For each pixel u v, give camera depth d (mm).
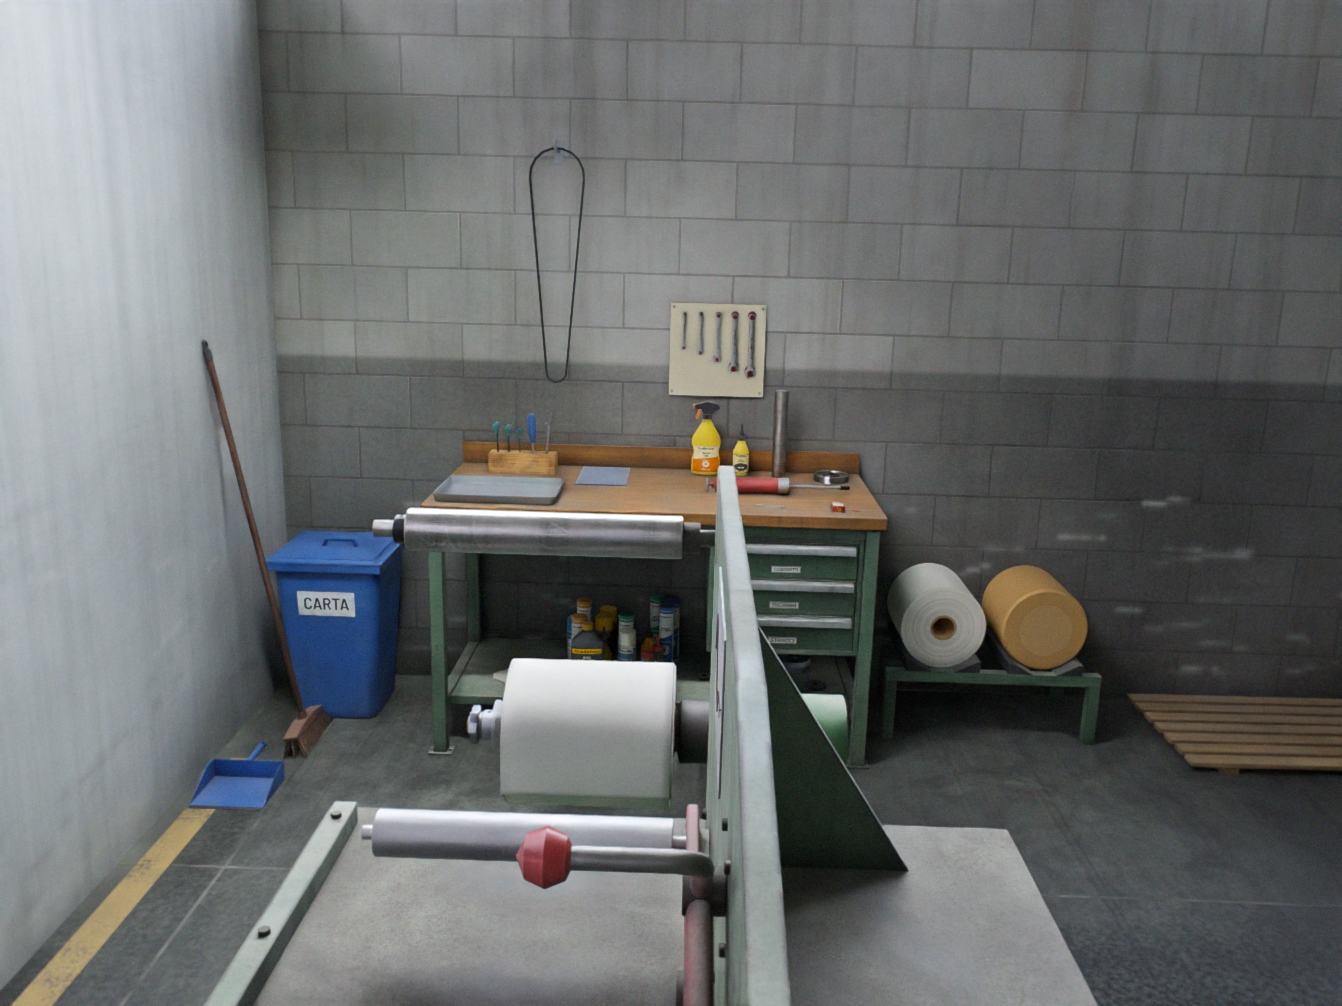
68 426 2808
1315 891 3135
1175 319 4088
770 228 4043
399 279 4112
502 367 4180
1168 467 4216
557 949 1206
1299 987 2727
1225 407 4159
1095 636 4377
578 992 1139
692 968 688
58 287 2746
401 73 3946
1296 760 3842
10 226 2547
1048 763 3860
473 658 4182
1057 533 4284
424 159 4012
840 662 4238
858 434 4211
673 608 4091
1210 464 4210
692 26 3890
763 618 3657
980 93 3921
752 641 780
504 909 1274
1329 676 4395
